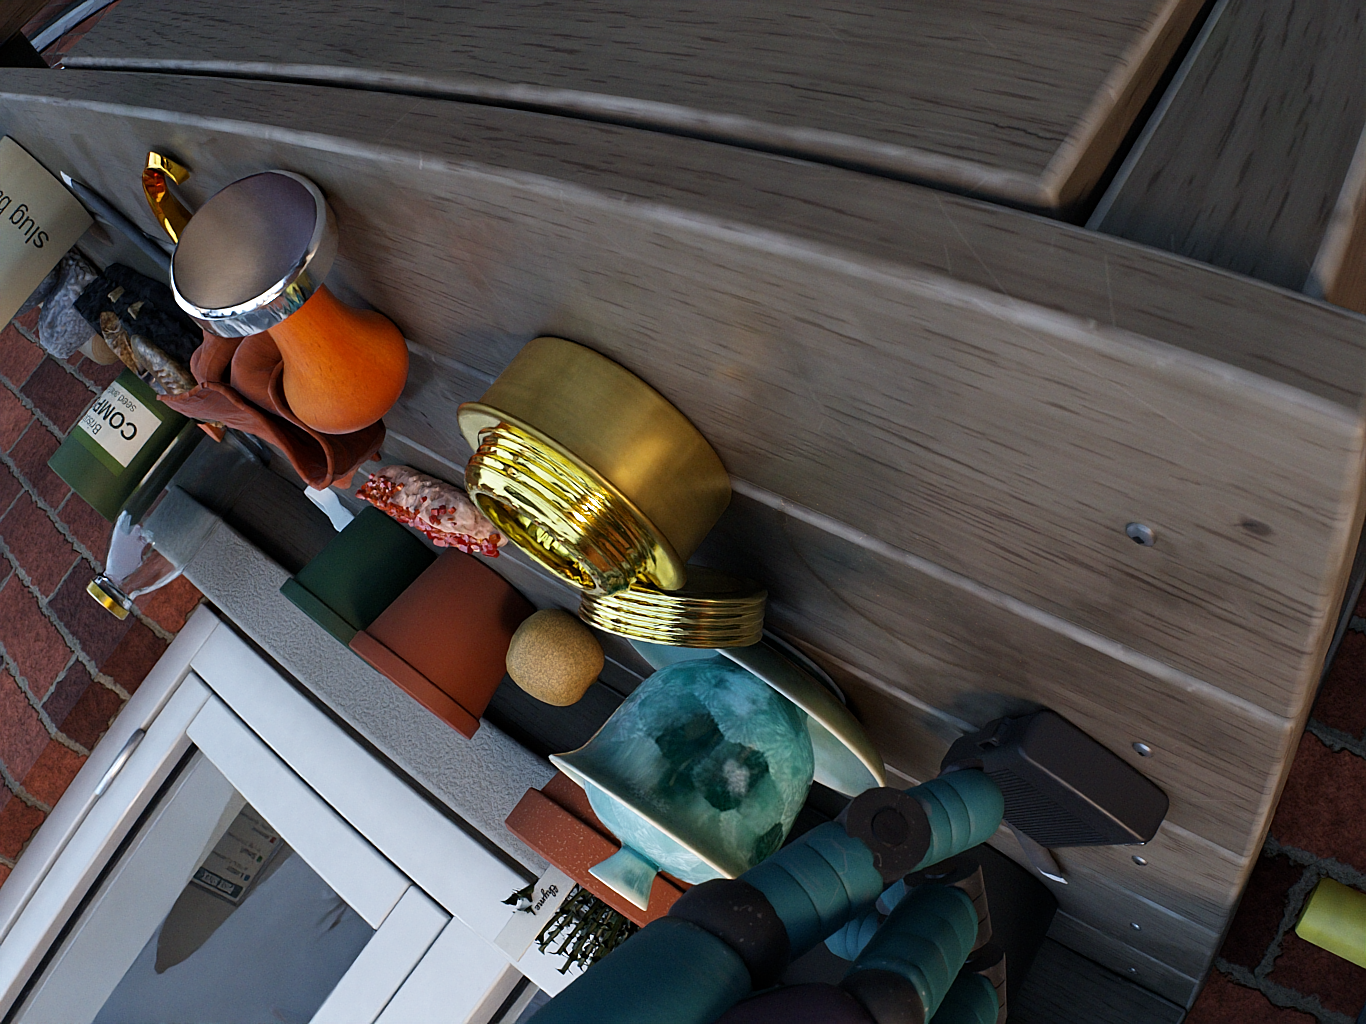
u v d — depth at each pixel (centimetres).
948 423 20.2
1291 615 17.7
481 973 74.7
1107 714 26.5
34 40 138.4
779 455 26.2
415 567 74.4
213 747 95.6
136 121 36.1
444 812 85.8
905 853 19.4
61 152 48.9
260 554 91.4
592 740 39.2
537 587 60.8
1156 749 26.3
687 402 27.0
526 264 26.0
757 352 22.6
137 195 45.6
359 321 34.3
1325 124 17.3
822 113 20.3
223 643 101.8
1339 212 16.2
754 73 21.8
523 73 25.1
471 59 26.6
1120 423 16.8
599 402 27.0
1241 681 20.7
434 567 65.8
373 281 34.3
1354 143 16.8
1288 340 14.3
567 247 23.9
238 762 93.6
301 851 86.0
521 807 55.7
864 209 18.6
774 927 17.9
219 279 28.8
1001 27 20.1
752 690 38.4
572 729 73.7
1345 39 18.3
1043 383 17.3
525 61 25.5
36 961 90.8
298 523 94.7
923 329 18.2
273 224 29.2
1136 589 20.6
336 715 99.7
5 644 107.7
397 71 27.8
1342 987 50.2
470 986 74.4
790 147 20.6
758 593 33.0
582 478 26.9
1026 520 21.3
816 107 20.5
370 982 77.3
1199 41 19.6
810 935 18.4
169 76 36.0
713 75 22.3
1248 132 17.8
